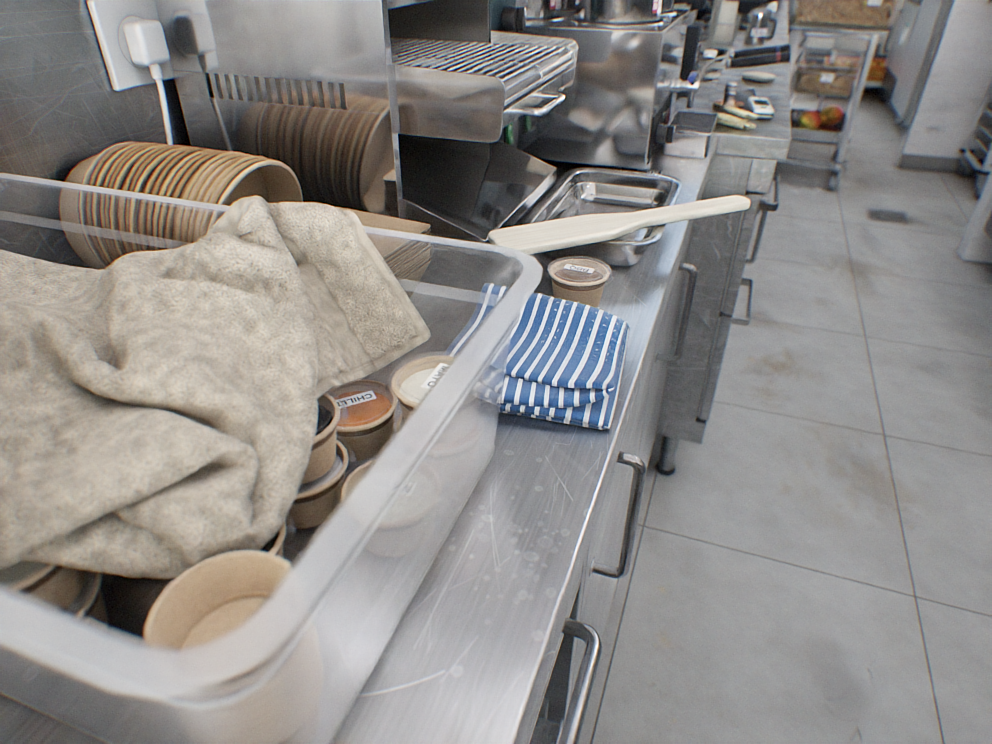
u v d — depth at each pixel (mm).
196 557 298
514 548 414
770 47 1729
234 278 411
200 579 286
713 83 1659
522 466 477
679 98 1421
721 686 1282
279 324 391
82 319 422
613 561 1058
